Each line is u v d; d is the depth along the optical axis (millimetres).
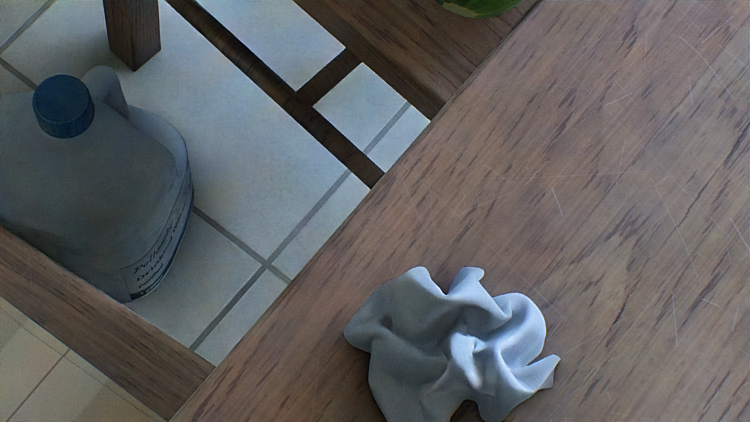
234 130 1346
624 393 489
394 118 1353
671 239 510
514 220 512
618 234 511
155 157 1134
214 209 1316
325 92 1138
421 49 869
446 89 859
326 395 488
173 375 792
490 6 471
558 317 499
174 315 1278
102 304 806
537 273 505
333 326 497
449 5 476
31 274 812
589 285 504
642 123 527
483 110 528
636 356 494
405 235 510
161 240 1211
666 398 489
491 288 503
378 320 483
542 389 489
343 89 1363
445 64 865
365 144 1342
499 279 504
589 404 488
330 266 505
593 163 521
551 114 528
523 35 540
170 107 1354
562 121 527
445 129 525
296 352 493
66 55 1373
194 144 1340
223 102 1357
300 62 1373
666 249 509
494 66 535
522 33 541
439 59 867
